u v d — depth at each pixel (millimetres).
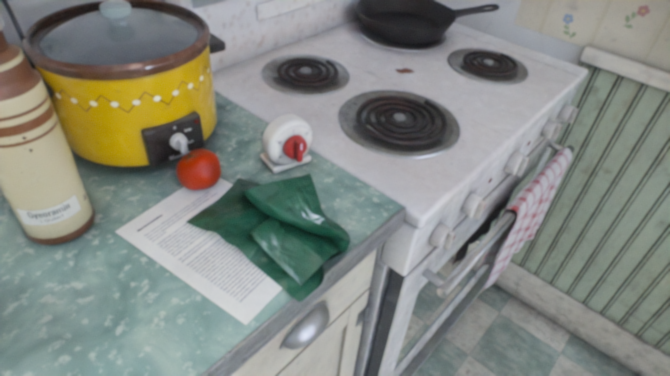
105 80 589
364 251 645
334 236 589
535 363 1508
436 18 1247
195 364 481
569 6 1152
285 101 908
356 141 816
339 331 830
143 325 511
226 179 709
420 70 1058
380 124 853
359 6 1197
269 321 525
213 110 750
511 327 1606
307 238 589
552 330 1609
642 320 1410
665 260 1278
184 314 525
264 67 1003
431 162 790
